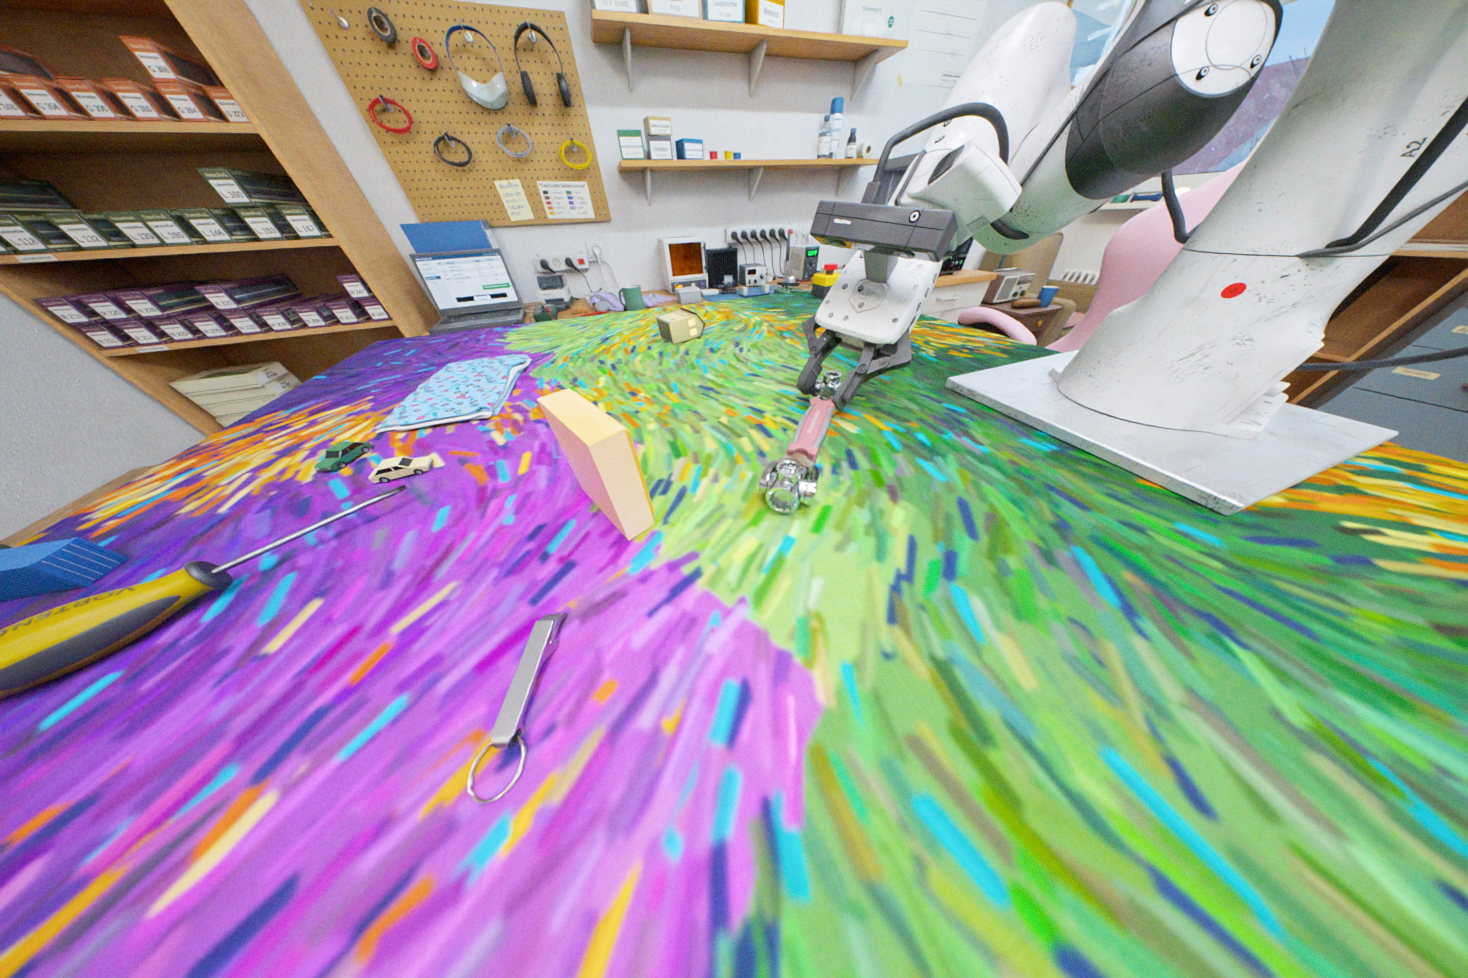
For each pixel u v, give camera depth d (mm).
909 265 304
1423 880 114
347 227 1072
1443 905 110
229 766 152
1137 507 256
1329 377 1437
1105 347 344
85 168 985
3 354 882
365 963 110
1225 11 187
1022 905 114
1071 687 164
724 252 1562
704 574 224
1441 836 122
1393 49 187
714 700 165
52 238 893
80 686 182
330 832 134
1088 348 368
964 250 1665
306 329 1142
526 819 135
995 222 312
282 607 216
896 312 308
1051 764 142
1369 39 191
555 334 722
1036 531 241
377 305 1168
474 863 126
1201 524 240
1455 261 1287
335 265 1280
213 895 122
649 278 1686
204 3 798
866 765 144
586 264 1529
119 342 1027
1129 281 767
